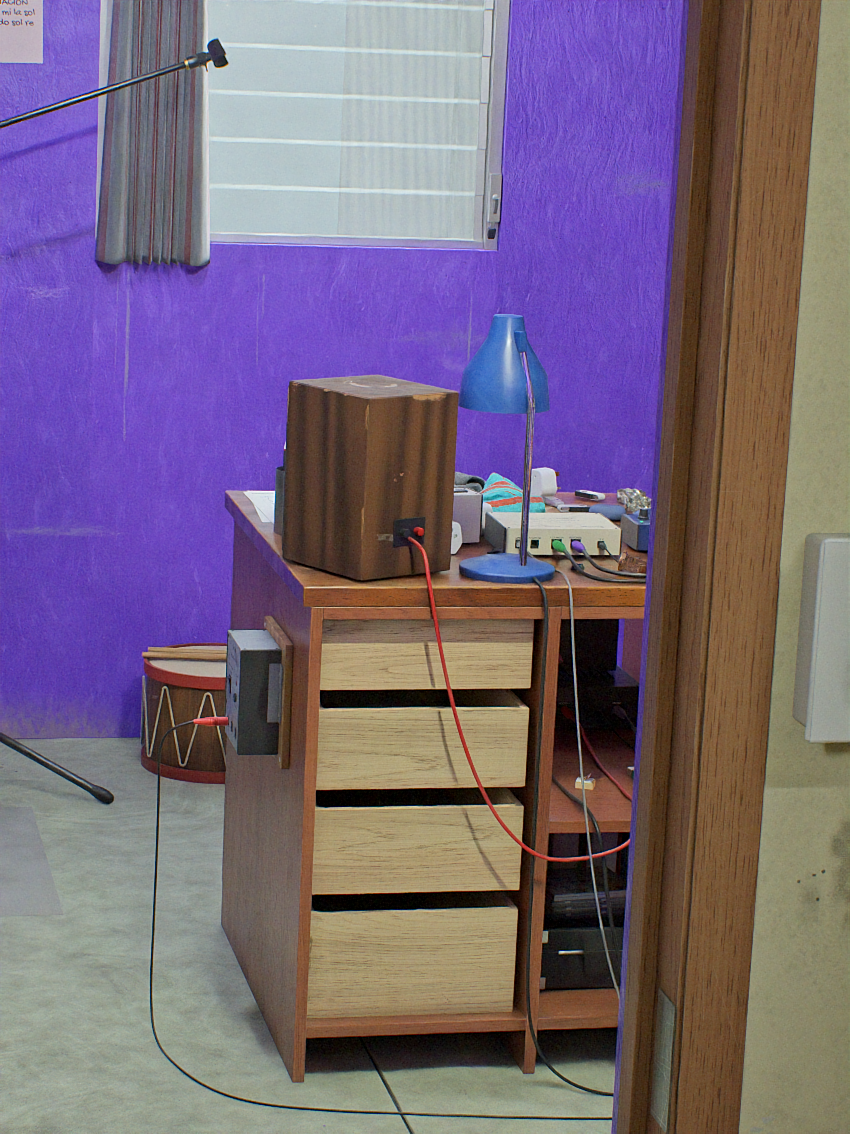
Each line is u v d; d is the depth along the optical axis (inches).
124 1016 176.73
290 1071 168.00
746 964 66.95
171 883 202.72
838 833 66.89
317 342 236.78
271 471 238.21
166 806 221.19
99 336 232.84
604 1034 177.53
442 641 165.07
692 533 65.76
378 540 162.89
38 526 235.00
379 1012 169.00
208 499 237.56
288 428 166.42
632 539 176.07
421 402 163.08
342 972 167.98
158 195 229.65
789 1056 67.82
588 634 190.69
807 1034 67.80
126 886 201.60
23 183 229.02
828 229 63.77
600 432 243.60
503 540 171.98
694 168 64.50
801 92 62.86
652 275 241.71
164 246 231.25
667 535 66.20
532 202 238.20
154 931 173.82
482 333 239.61
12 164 228.52
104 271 231.84
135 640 238.73
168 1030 174.75
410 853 167.35
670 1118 67.49
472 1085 168.34
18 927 192.02
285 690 167.55
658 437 69.89
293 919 167.09
